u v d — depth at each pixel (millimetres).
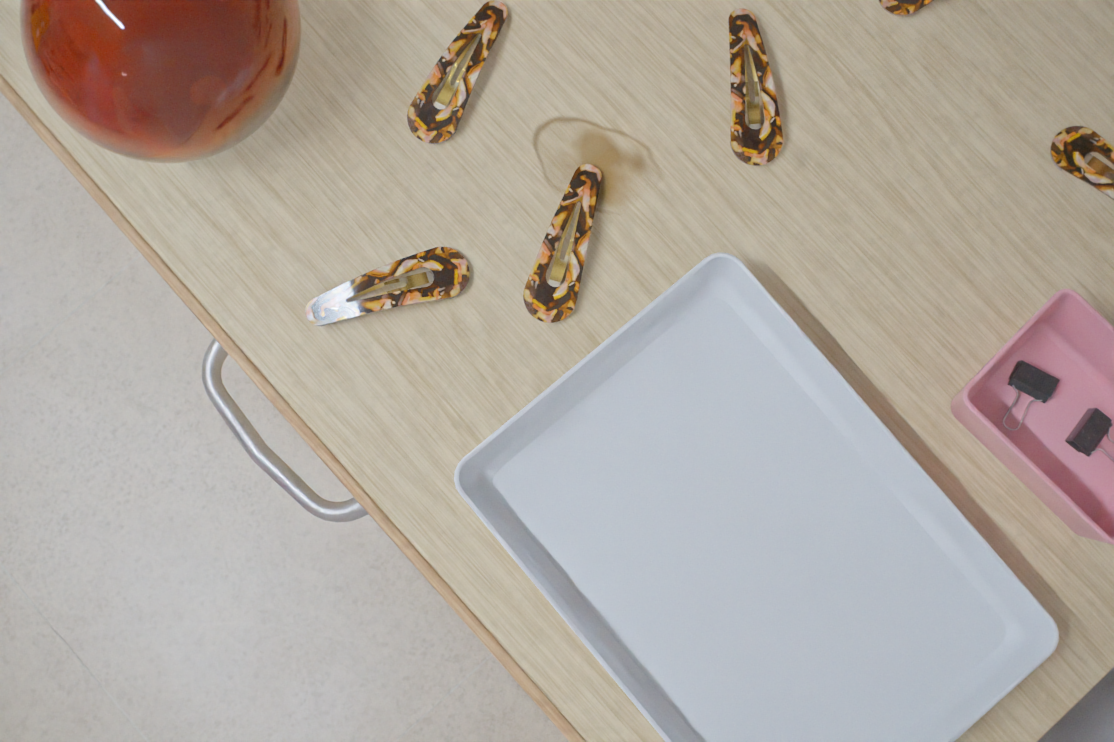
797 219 705
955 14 721
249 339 696
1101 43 718
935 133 711
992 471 687
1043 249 703
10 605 1567
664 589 676
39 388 1602
